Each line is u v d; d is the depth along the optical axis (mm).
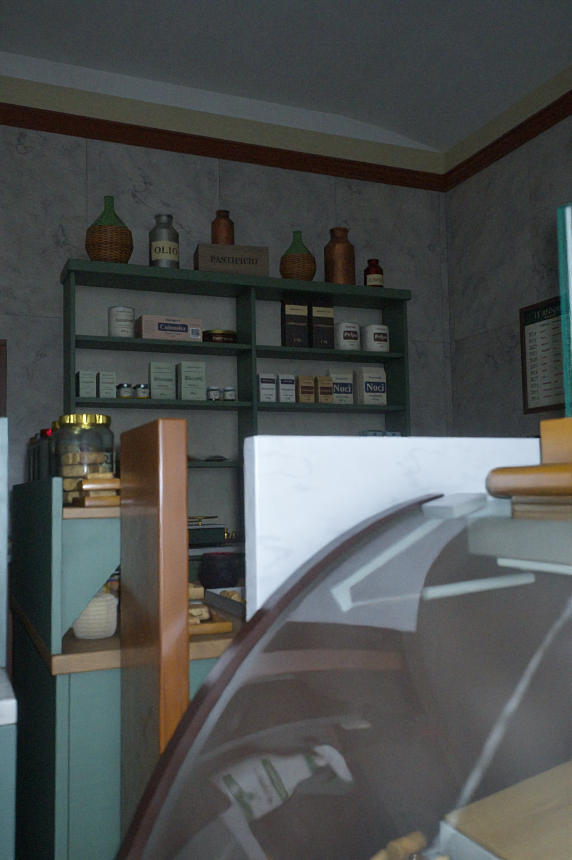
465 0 3552
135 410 3992
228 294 4166
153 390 3882
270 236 4372
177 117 4214
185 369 3884
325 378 4191
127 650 1211
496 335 4378
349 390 4321
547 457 974
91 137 4015
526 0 3520
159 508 1042
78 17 3625
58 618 1268
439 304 4771
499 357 4352
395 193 4709
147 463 1104
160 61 3997
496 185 4398
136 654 1153
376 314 4579
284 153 4402
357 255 4577
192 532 3655
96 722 1279
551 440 968
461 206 4696
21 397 3799
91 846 1262
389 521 1026
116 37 3785
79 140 4003
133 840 875
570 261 982
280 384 4075
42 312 3868
